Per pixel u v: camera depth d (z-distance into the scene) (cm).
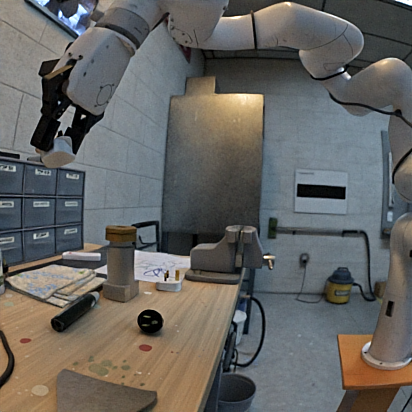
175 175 205.7
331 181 285.2
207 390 23.0
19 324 27.3
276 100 298.4
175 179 205.6
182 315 40.4
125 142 143.1
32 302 35.5
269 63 299.4
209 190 200.6
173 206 205.9
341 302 249.4
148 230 183.4
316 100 288.9
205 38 36.4
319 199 288.0
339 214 284.5
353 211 281.0
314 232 290.2
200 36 34.7
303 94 291.9
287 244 296.2
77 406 14.9
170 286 51.8
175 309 42.7
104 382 19.4
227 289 55.0
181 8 27.5
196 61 275.6
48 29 68.4
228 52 294.9
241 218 196.1
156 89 177.4
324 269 287.2
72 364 22.2
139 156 162.5
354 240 280.4
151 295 48.4
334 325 200.3
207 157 201.0
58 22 70.8
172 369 24.9
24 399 13.9
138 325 35.2
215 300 48.2
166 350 29.0
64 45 80.0
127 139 145.1
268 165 300.7
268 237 298.5
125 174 146.5
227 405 85.9
